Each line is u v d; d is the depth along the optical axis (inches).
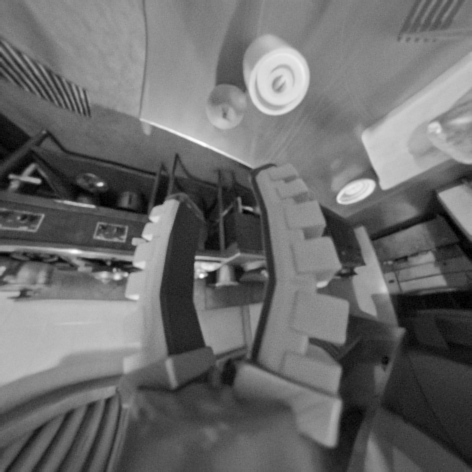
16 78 23.55
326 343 76.89
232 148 9.60
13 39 20.10
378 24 4.38
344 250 83.66
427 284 119.31
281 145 9.66
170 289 2.08
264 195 2.19
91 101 26.64
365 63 5.23
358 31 4.45
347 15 4.16
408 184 14.08
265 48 3.67
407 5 4.24
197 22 4.04
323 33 4.45
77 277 40.25
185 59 4.97
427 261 121.08
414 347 105.54
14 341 29.29
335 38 4.57
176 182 43.40
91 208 29.68
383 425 29.22
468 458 56.69
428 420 62.41
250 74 4.18
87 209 29.11
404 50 4.96
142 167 47.67
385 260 138.54
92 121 30.53
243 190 54.85
